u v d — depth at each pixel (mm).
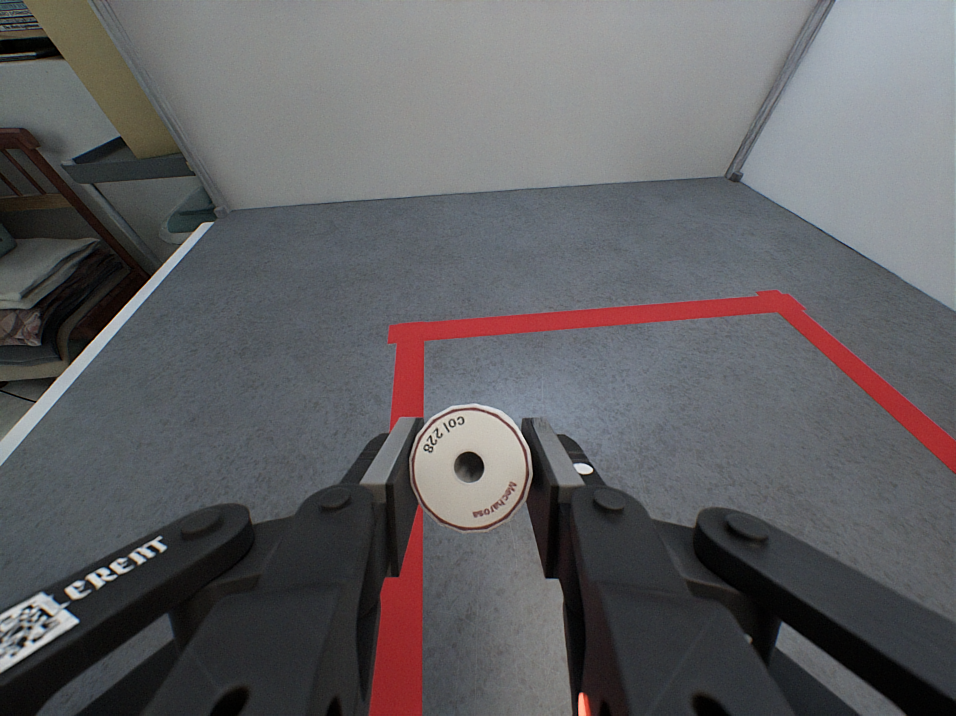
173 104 596
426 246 621
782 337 441
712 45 613
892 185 521
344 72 589
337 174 719
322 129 652
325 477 328
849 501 300
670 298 501
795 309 477
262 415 379
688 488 312
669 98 674
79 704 223
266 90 596
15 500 319
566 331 459
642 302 496
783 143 682
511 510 69
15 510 312
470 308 497
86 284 1260
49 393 411
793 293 503
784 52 632
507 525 295
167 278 572
